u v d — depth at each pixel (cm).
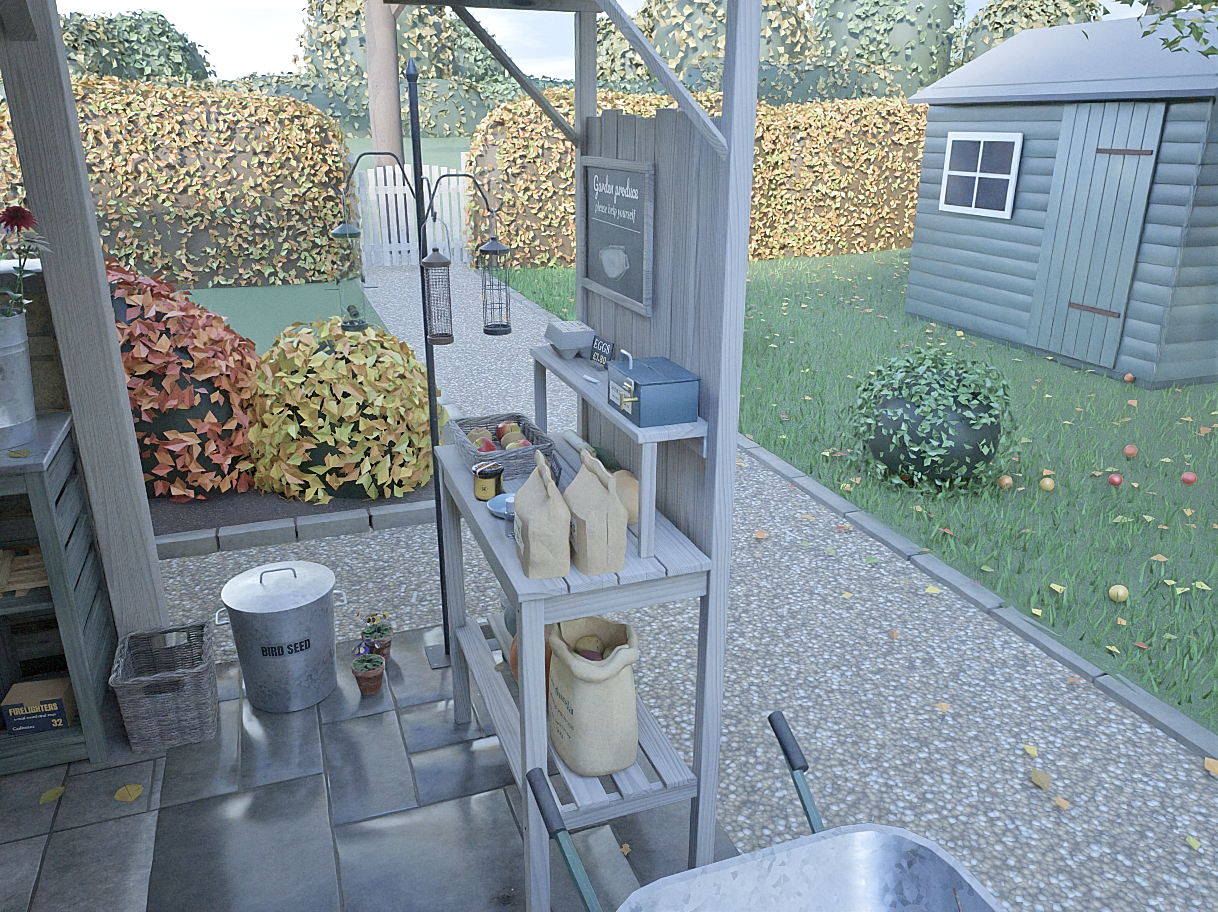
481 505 207.4
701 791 202.5
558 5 215.2
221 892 211.1
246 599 265.1
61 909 206.4
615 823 232.4
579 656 192.5
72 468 261.2
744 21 149.3
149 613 275.0
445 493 244.9
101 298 243.3
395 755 257.0
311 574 278.7
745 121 155.0
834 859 146.4
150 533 273.7
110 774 249.1
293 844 225.2
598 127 218.0
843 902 146.1
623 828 230.8
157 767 251.9
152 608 274.9
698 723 198.6
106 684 264.2
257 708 277.4
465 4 208.3
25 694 251.4
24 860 220.1
